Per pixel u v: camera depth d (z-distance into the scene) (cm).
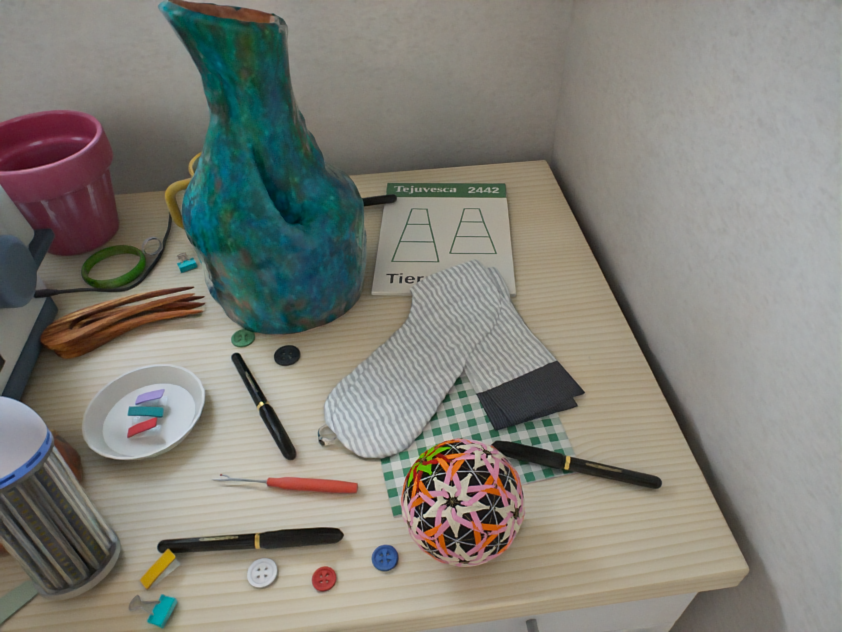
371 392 55.6
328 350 60.7
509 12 74.8
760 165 42.3
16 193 62.8
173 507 48.9
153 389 57.2
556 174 88.3
